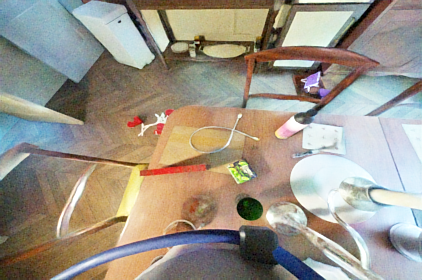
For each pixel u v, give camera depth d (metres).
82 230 0.570
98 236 1.057
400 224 0.404
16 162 0.423
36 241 1.066
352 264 0.196
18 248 1.053
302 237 0.408
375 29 1.068
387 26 1.044
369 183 0.207
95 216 1.118
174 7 1.090
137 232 0.437
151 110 1.544
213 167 0.507
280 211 0.422
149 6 1.103
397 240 0.386
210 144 0.547
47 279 0.964
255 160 0.513
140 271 0.396
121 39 1.461
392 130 0.533
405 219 0.413
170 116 0.619
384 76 1.565
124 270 0.399
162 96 1.623
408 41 1.127
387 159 0.489
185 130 0.580
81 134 1.460
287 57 0.535
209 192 0.475
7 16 1.203
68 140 1.438
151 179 0.505
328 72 1.547
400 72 1.420
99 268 0.974
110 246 1.026
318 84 1.557
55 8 1.481
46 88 1.660
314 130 0.544
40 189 1.236
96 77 1.829
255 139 0.543
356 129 0.543
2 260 0.383
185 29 1.640
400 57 1.266
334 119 0.567
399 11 0.947
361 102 1.435
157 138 1.389
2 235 1.097
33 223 1.121
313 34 1.180
